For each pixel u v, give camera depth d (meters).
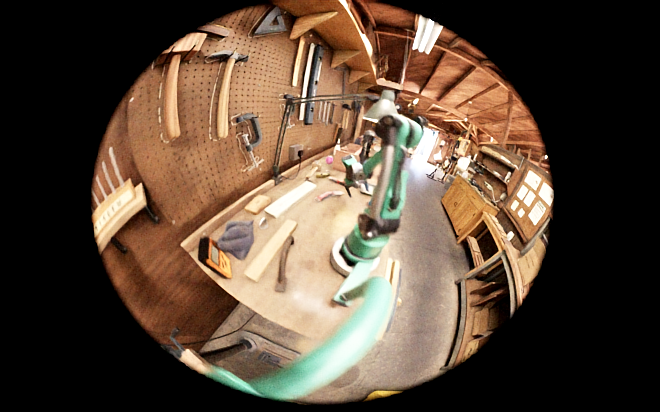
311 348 0.515
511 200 0.691
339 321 0.232
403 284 1.034
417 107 3.692
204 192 0.353
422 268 1.181
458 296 0.766
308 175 0.787
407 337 0.532
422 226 1.789
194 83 0.139
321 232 0.480
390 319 0.230
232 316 0.619
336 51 0.483
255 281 0.297
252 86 0.308
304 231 0.475
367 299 0.078
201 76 0.146
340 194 0.678
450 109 2.289
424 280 1.047
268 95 0.394
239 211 0.505
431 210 2.195
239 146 0.417
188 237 0.307
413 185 3.021
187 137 0.224
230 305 0.634
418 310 0.761
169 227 0.257
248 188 0.586
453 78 1.066
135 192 0.110
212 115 0.258
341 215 0.567
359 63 0.662
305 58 0.387
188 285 0.323
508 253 0.363
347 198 0.675
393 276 0.350
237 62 0.188
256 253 0.372
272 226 0.472
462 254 1.302
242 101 0.319
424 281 1.036
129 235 0.106
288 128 0.623
